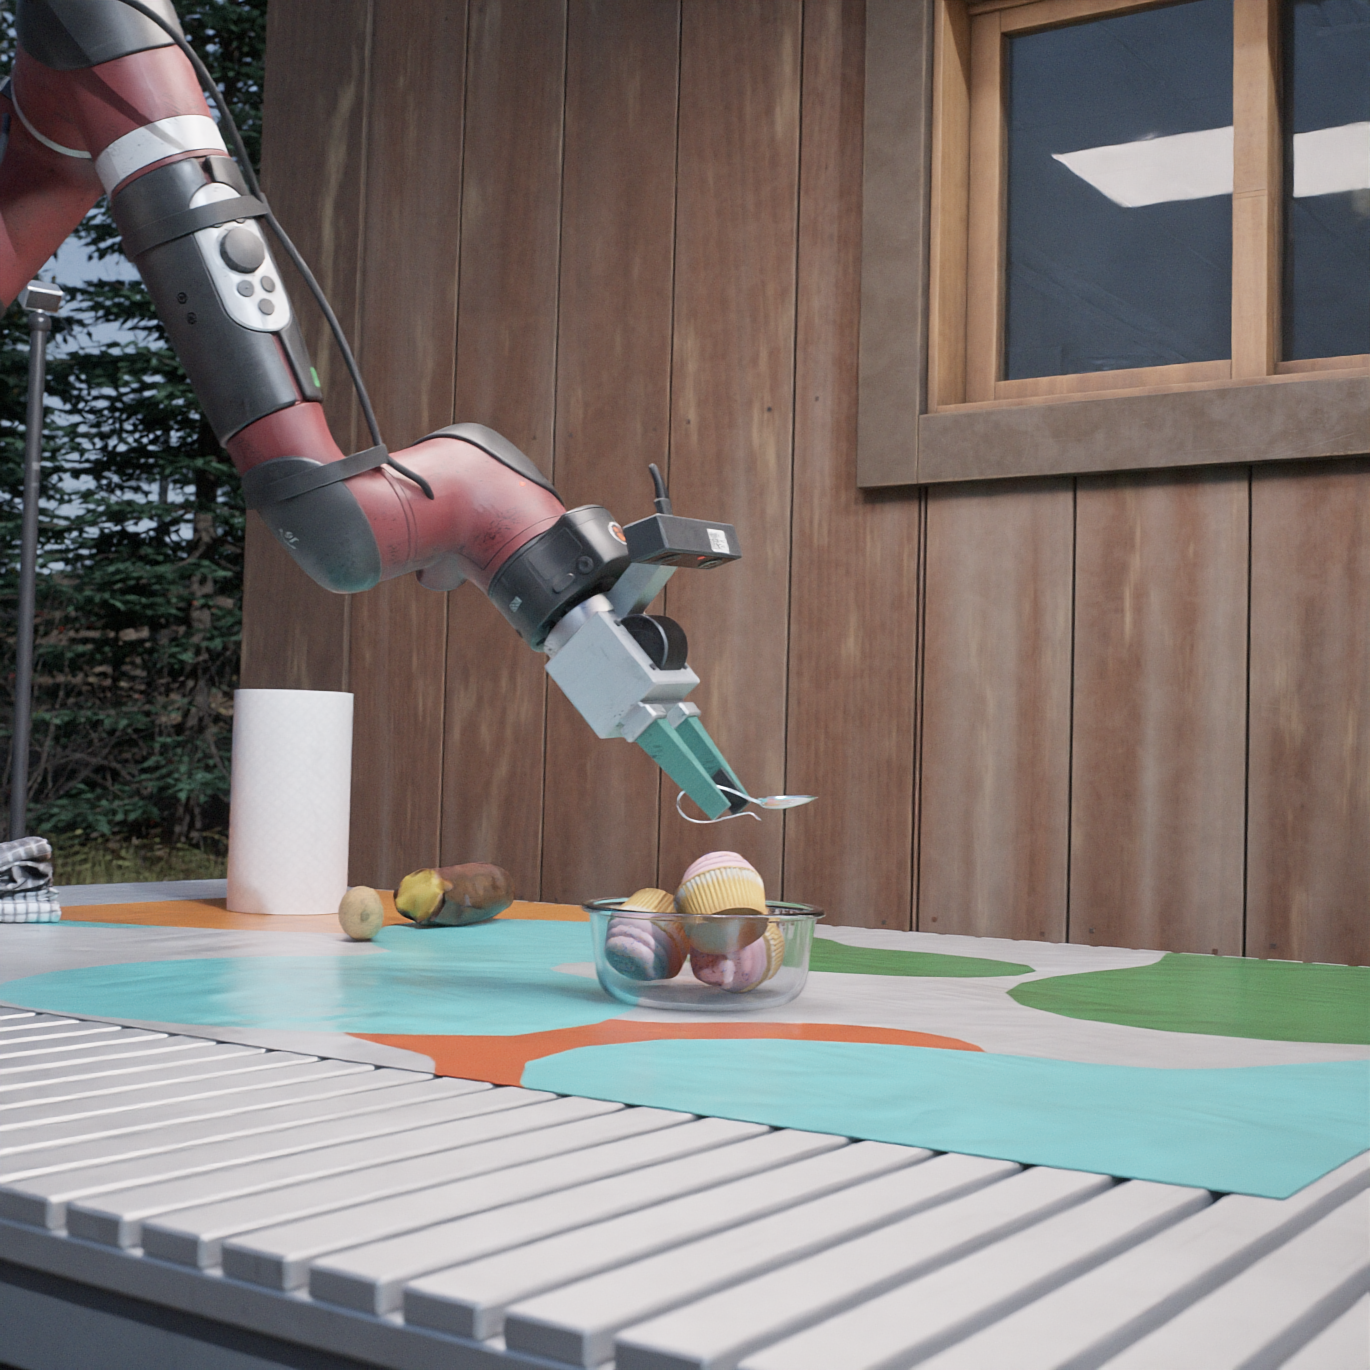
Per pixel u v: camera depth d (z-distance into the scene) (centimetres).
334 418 267.8
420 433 260.0
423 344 260.5
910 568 216.5
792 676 224.6
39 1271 70.0
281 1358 62.7
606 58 245.1
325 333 269.7
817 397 224.5
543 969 148.5
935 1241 65.8
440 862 254.7
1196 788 196.4
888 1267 62.2
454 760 253.6
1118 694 201.7
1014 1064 105.9
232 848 195.1
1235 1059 109.6
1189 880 196.3
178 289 126.6
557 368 247.1
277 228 129.8
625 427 240.3
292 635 270.3
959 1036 116.7
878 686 218.0
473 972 145.1
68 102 128.4
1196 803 196.3
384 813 260.2
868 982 145.3
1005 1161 79.8
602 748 239.8
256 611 274.7
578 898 240.8
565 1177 74.6
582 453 244.0
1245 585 194.5
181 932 170.4
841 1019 123.3
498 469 136.0
